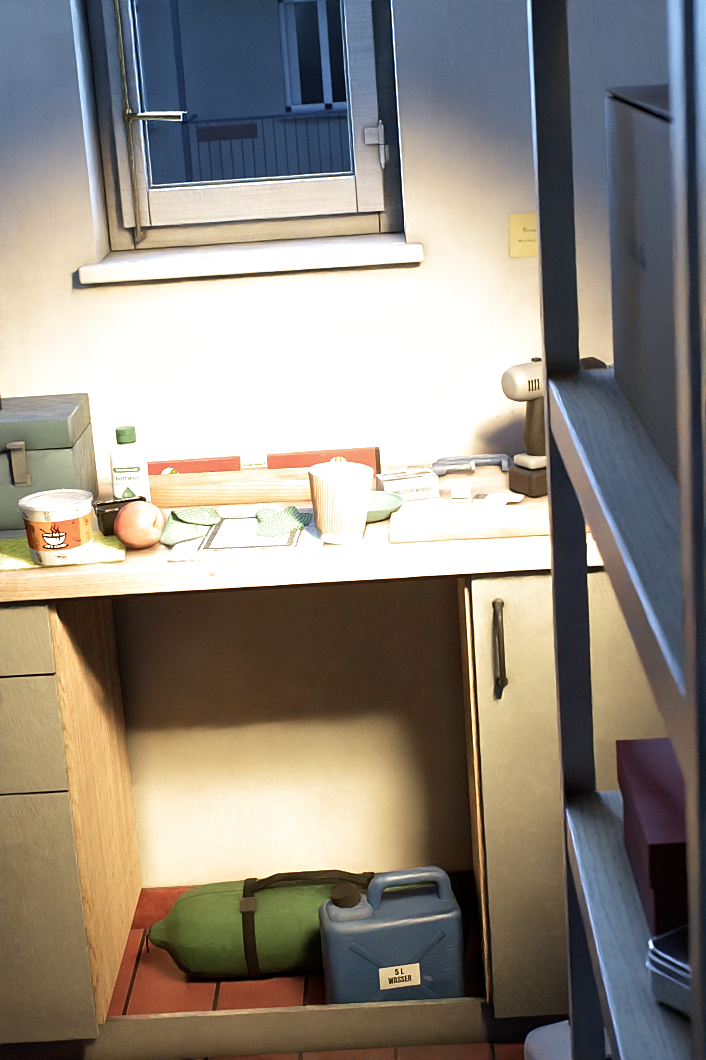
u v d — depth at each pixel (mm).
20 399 3300
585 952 1921
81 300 3370
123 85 3372
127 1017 3212
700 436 855
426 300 3360
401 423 3422
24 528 3174
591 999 1935
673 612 1068
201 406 3419
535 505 3034
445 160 3293
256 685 3564
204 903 3440
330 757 3602
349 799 3625
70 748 3027
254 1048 3215
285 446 3437
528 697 2971
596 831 1781
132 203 3438
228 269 3311
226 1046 3215
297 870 3667
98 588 2911
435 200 3312
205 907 3432
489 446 3431
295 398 3413
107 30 3356
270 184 3426
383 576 2899
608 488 1339
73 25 3248
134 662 3555
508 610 2932
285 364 3396
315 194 3429
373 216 3474
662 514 1265
